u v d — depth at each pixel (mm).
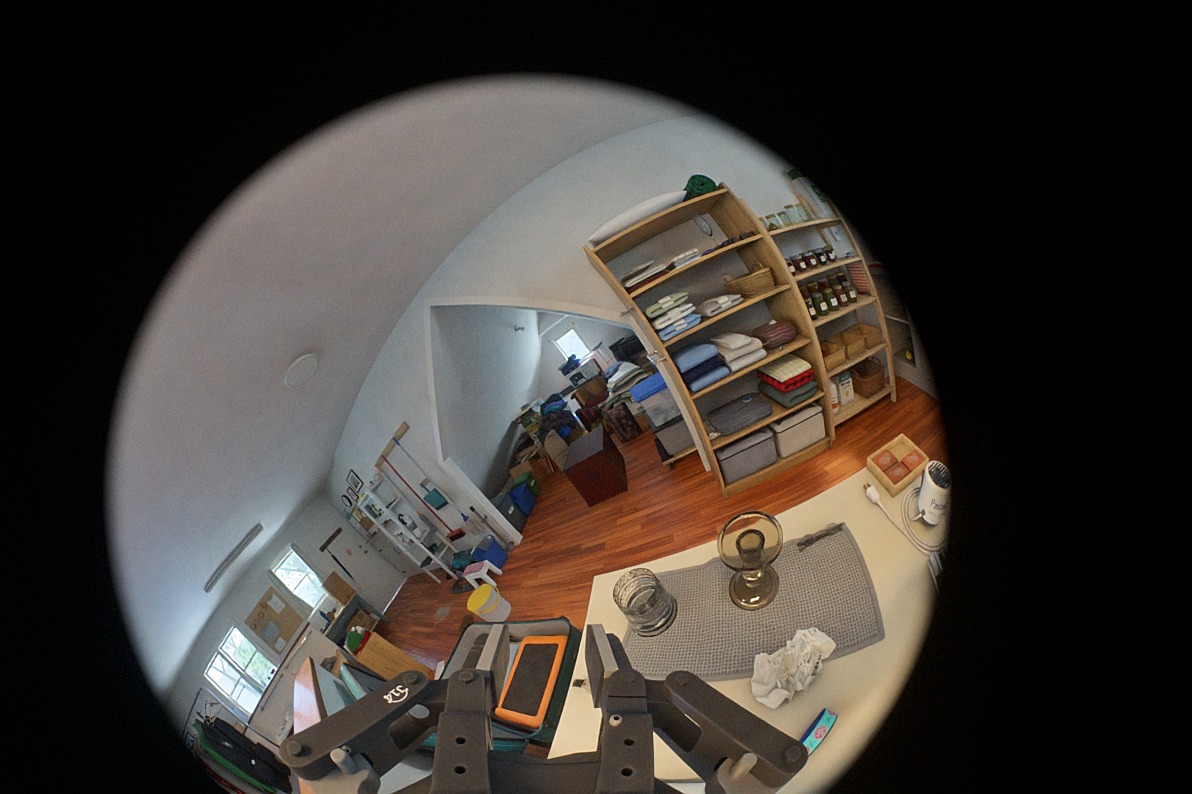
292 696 1021
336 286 770
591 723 312
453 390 2174
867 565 129
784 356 824
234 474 1059
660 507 1706
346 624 3004
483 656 85
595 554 1819
